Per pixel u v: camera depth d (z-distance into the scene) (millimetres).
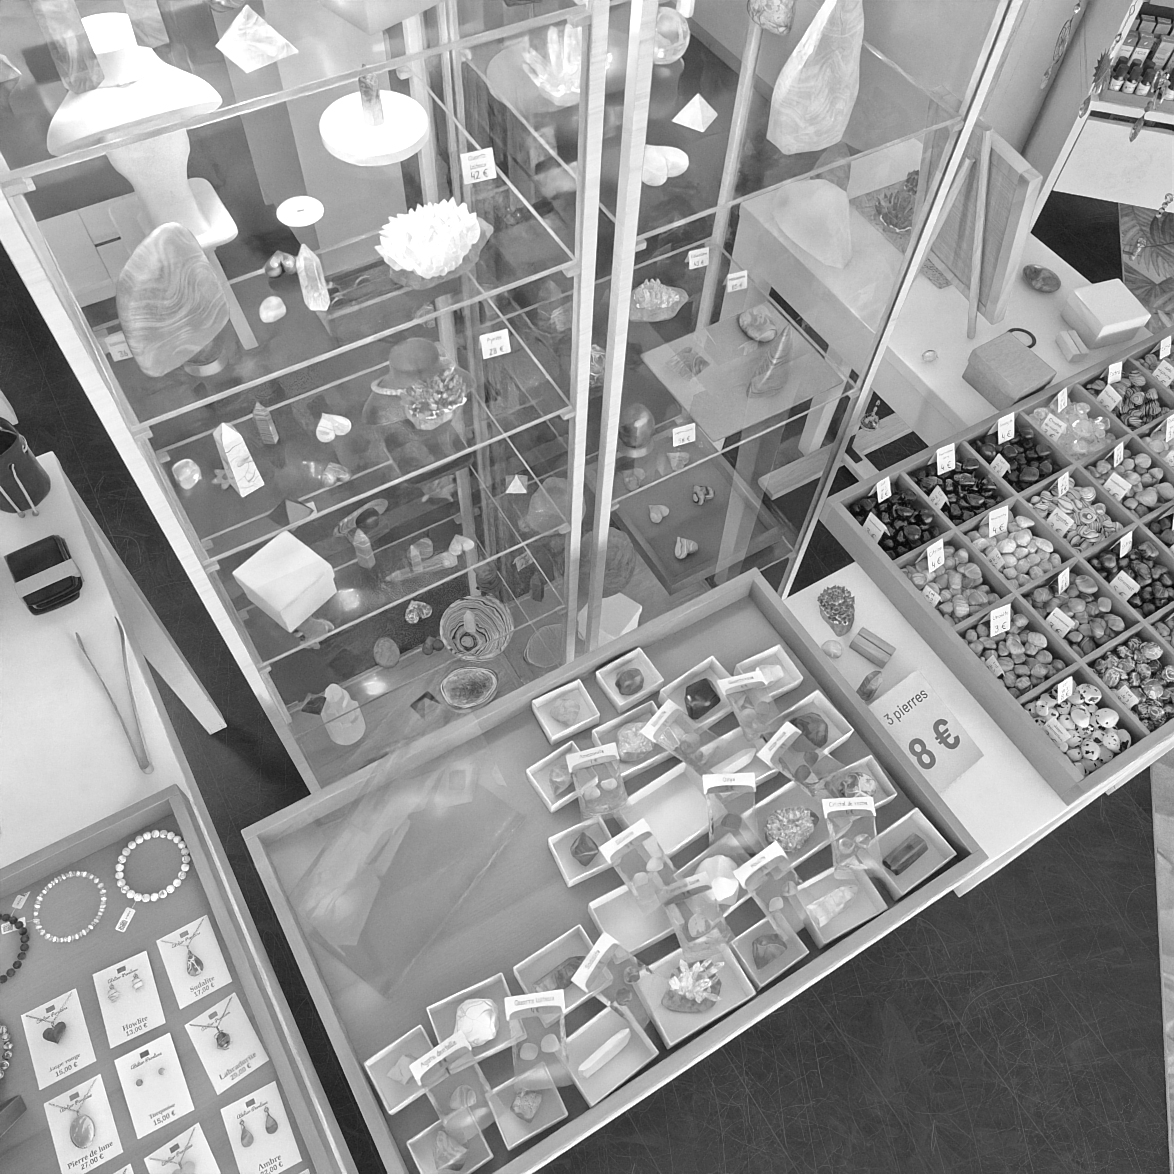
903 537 1191
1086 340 1410
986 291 1333
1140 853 1832
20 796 1020
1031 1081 1623
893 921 940
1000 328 1428
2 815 1009
